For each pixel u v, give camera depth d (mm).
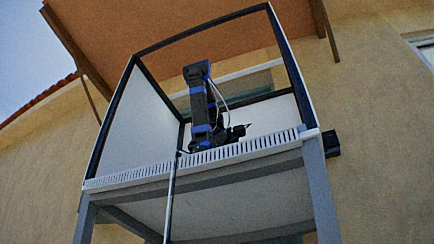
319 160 608
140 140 1388
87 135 2499
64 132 2796
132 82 1448
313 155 624
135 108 1418
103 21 2008
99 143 1033
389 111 1371
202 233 1182
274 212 1003
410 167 1106
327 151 1337
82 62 2208
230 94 2267
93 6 1882
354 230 1060
